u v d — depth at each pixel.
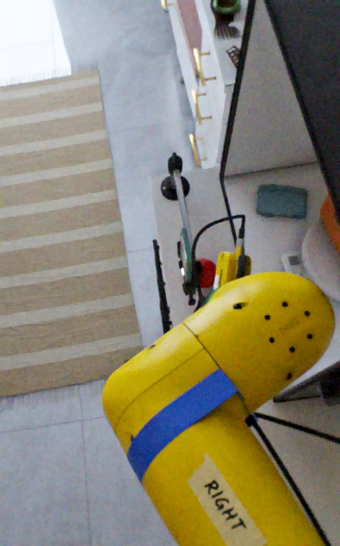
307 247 0.935
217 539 0.330
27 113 2.189
